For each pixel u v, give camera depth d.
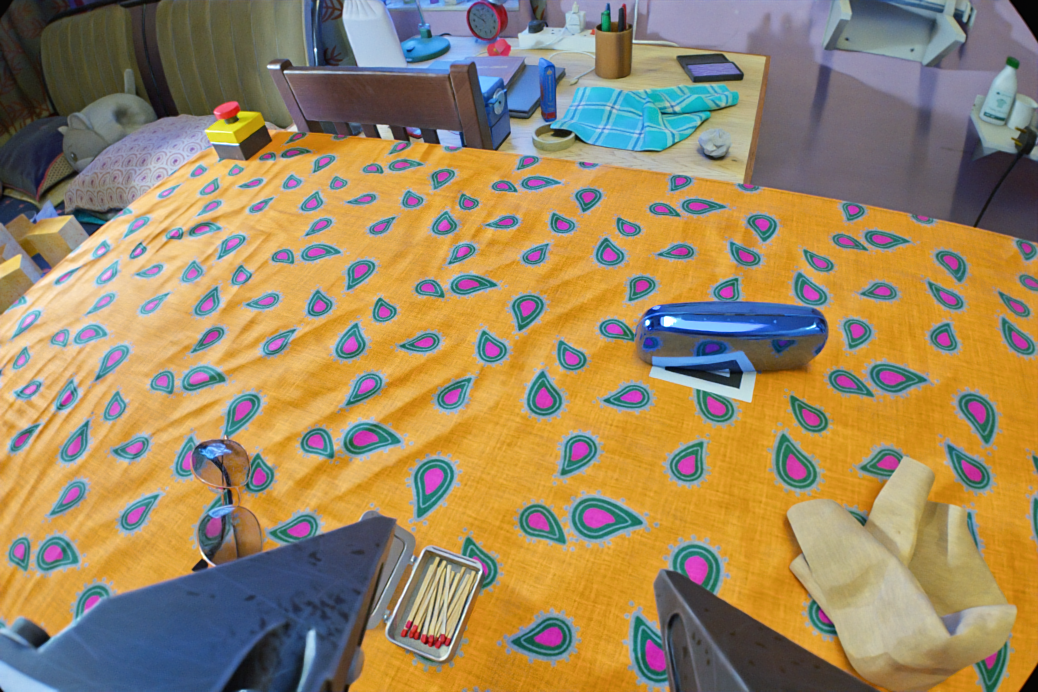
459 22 1.443
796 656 0.084
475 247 0.609
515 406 0.458
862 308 0.491
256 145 0.826
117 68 1.542
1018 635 0.289
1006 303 0.476
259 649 0.061
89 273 0.668
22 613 0.366
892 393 0.427
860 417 0.416
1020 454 0.374
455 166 0.733
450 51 1.310
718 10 1.174
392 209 0.678
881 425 0.409
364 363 0.509
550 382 0.472
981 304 0.479
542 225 0.624
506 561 0.372
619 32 1.024
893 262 0.528
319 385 0.496
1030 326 0.454
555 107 0.978
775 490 0.385
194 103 1.507
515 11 1.365
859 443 0.401
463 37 1.374
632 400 0.450
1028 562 0.319
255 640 0.061
